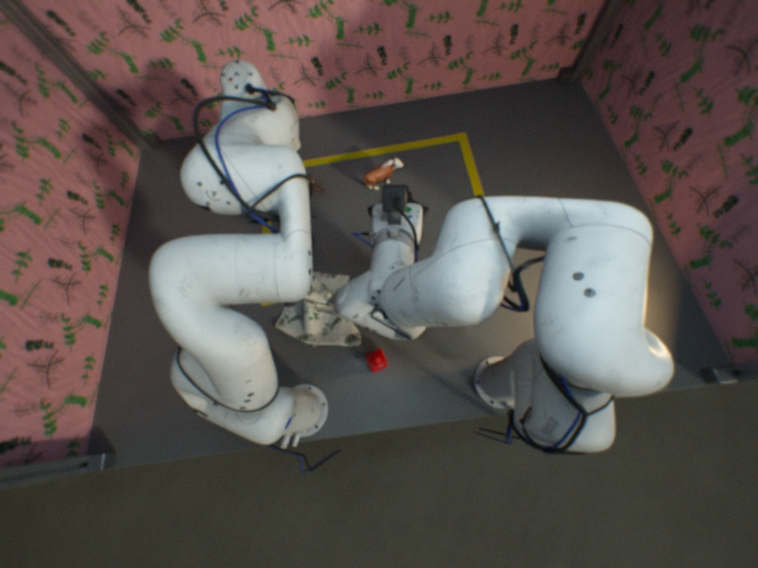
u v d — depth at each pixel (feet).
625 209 0.919
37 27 2.634
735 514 4.500
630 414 5.040
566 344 0.843
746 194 2.271
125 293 3.159
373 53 3.264
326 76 3.420
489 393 2.481
